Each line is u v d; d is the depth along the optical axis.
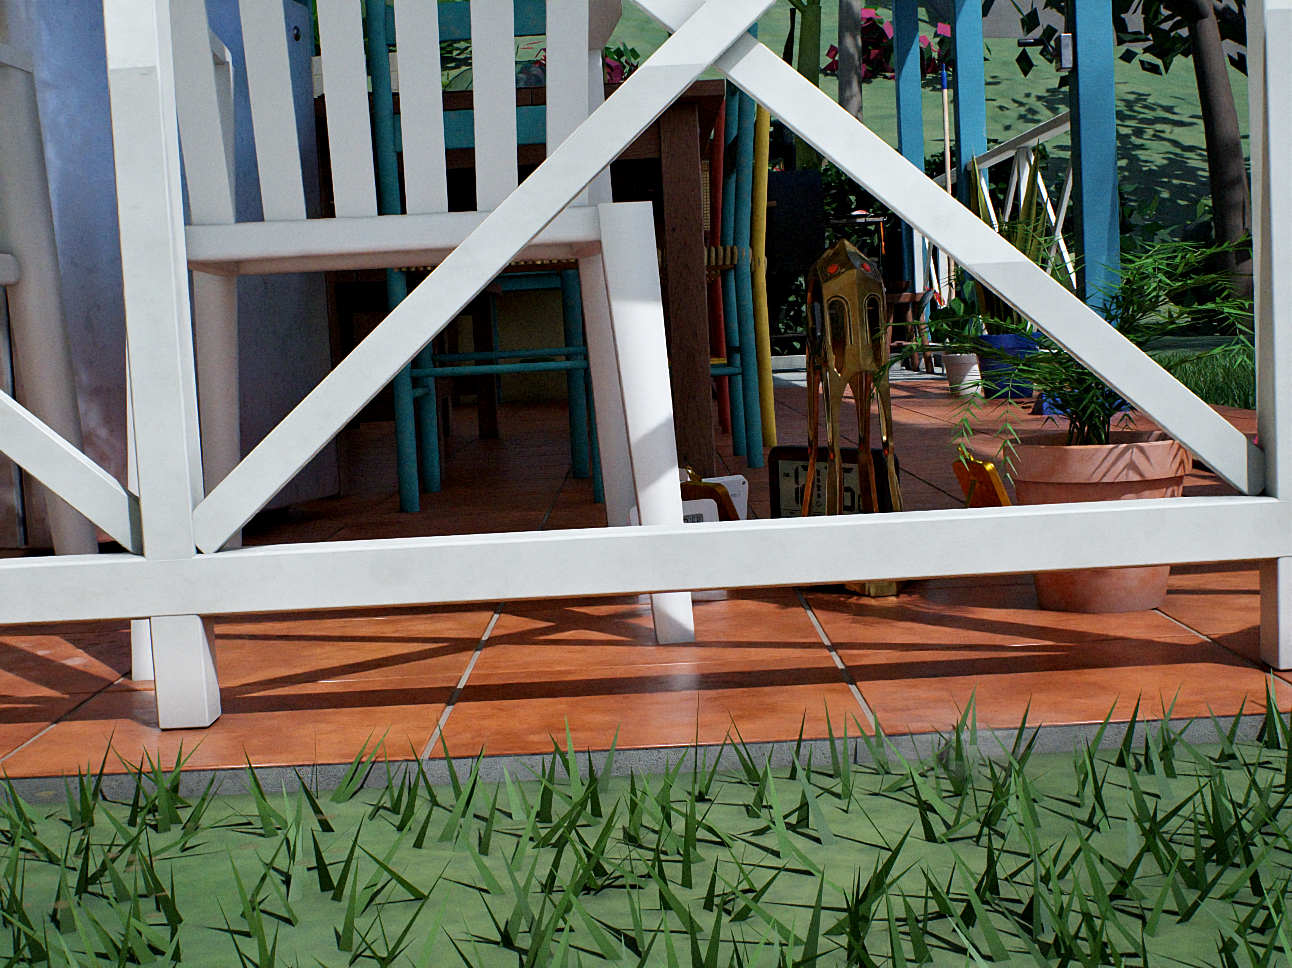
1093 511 1.319
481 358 3.275
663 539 1.319
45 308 1.891
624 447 2.056
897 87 8.858
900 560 1.321
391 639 1.695
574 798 1.152
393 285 2.908
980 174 7.190
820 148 1.315
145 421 1.310
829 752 1.215
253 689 1.482
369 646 1.662
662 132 3.208
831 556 1.321
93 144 2.341
